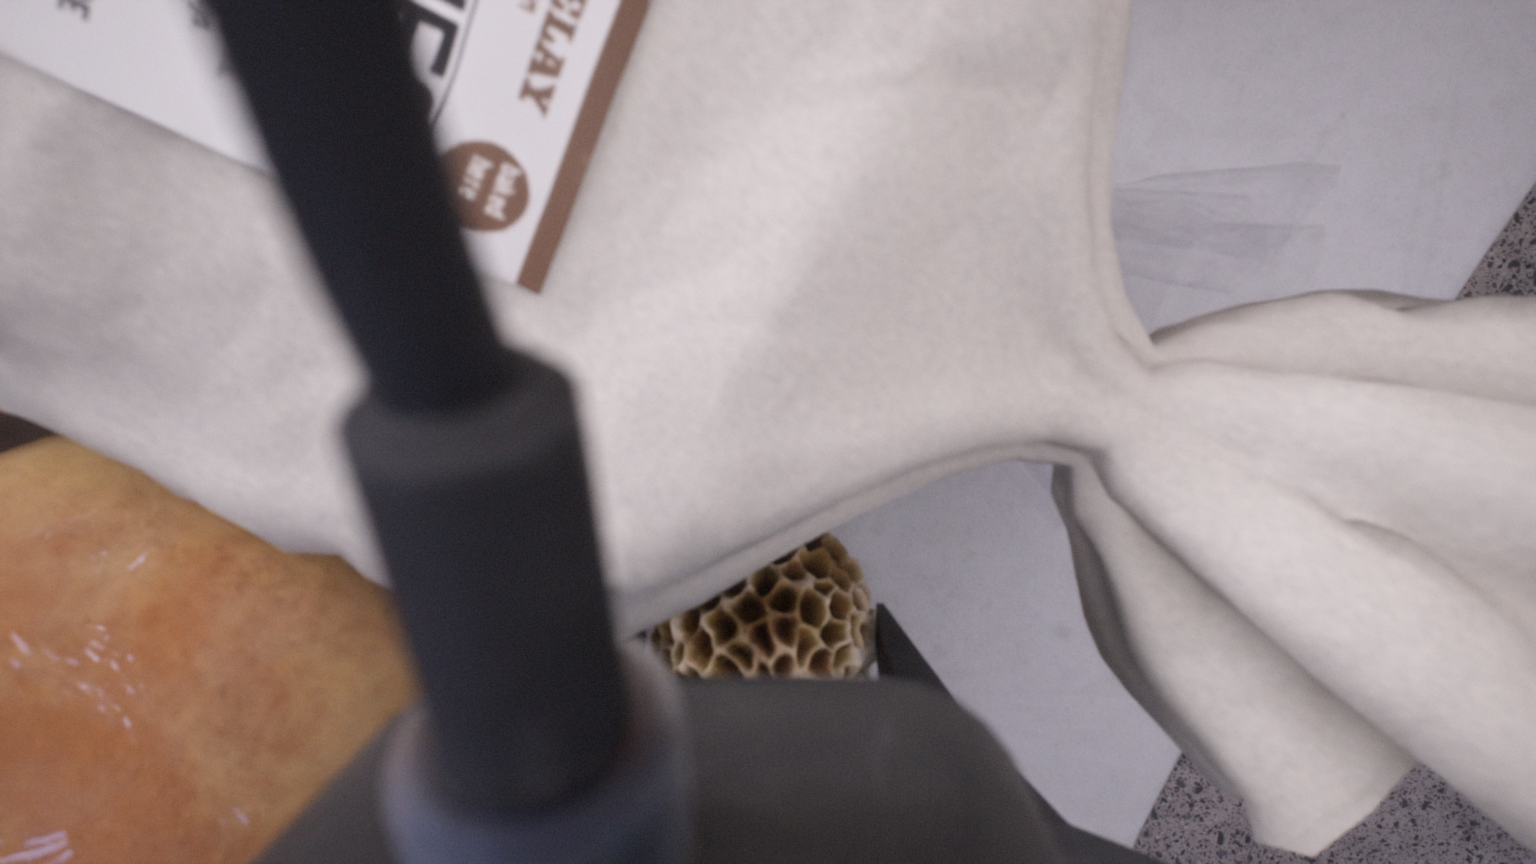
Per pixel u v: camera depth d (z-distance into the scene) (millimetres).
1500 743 115
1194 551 128
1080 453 133
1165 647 138
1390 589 120
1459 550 121
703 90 104
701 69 104
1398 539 122
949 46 105
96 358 116
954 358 120
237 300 110
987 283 119
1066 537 257
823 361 113
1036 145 112
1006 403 122
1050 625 260
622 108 104
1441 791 1081
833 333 112
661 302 109
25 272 109
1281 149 246
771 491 113
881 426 115
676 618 182
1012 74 108
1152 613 138
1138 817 269
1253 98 244
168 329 113
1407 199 249
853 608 180
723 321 108
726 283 108
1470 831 1088
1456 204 249
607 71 100
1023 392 123
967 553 256
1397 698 119
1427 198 249
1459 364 129
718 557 119
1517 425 116
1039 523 256
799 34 104
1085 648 261
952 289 118
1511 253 1008
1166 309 250
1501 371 129
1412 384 124
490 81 100
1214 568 127
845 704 57
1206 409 127
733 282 108
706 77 104
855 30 104
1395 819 1084
